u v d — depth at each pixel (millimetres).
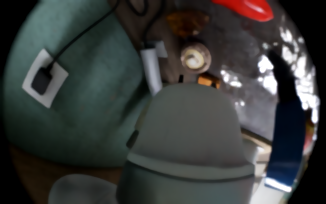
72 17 61
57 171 94
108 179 234
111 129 265
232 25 56
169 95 55
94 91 182
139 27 140
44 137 89
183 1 62
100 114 217
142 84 300
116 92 234
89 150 214
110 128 261
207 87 53
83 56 128
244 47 67
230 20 52
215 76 146
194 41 114
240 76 106
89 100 179
